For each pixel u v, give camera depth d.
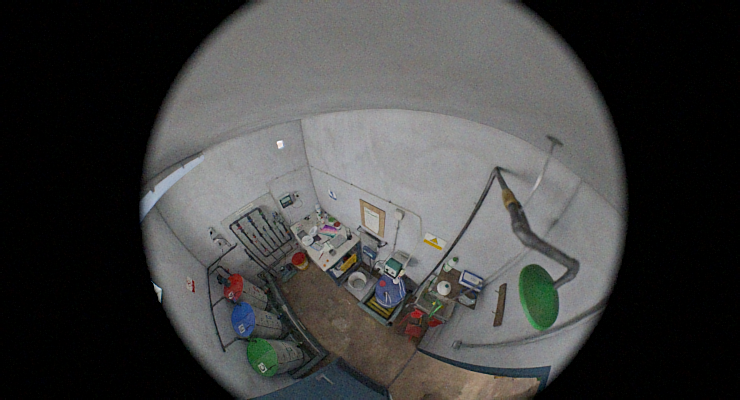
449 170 0.703
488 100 0.117
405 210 1.057
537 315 0.104
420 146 0.738
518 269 0.558
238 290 0.843
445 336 0.872
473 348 0.428
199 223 0.563
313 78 0.100
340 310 1.644
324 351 0.988
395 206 1.129
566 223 0.254
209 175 0.619
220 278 0.698
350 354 1.080
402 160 0.865
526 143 0.358
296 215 1.986
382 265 1.329
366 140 0.956
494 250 0.719
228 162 0.805
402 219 1.156
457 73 0.073
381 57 0.067
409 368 0.919
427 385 0.632
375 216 1.362
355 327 1.448
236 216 1.067
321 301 1.712
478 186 0.633
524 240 0.162
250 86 0.055
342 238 1.843
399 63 0.077
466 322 0.761
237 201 1.049
